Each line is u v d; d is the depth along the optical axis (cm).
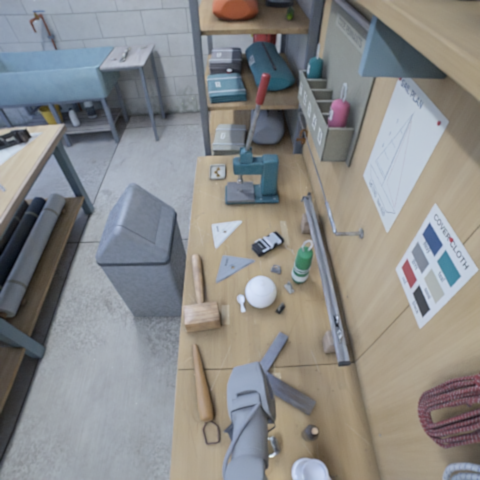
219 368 92.1
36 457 144.6
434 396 45.6
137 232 136.7
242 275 113.2
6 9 268.6
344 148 90.1
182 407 84.8
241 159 121.2
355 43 79.4
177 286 167.3
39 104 282.7
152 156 305.1
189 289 109.8
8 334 149.7
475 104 40.9
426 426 47.0
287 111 209.7
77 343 183.7
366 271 83.2
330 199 114.6
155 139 320.9
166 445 148.9
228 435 80.1
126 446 148.3
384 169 70.1
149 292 169.3
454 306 46.9
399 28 29.5
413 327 59.3
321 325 100.4
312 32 119.6
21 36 285.0
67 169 216.8
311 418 82.4
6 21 275.5
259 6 147.7
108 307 199.8
